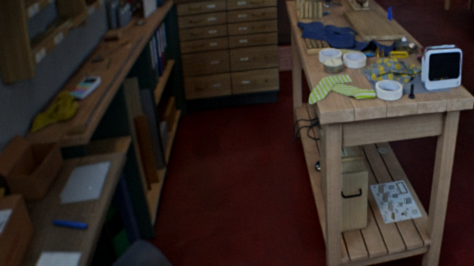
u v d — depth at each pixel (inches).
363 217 73.51
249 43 118.41
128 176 69.19
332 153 59.00
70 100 47.81
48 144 40.38
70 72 59.23
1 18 33.29
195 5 107.83
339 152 59.33
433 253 74.67
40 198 35.73
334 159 59.51
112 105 62.98
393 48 76.43
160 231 78.24
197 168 98.22
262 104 129.61
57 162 40.43
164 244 75.44
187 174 95.69
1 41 34.27
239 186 94.28
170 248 74.87
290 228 84.63
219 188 92.78
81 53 64.39
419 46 78.66
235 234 81.10
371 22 86.23
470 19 239.16
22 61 36.65
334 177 60.73
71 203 36.69
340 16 92.42
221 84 120.11
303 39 74.57
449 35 206.96
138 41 74.03
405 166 107.27
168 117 103.99
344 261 68.07
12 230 27.05
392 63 65.46
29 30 43.41
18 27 34.93
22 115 41.63
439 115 63.47
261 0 114.60
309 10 87.21
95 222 35.21
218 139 110.34
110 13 77.37
